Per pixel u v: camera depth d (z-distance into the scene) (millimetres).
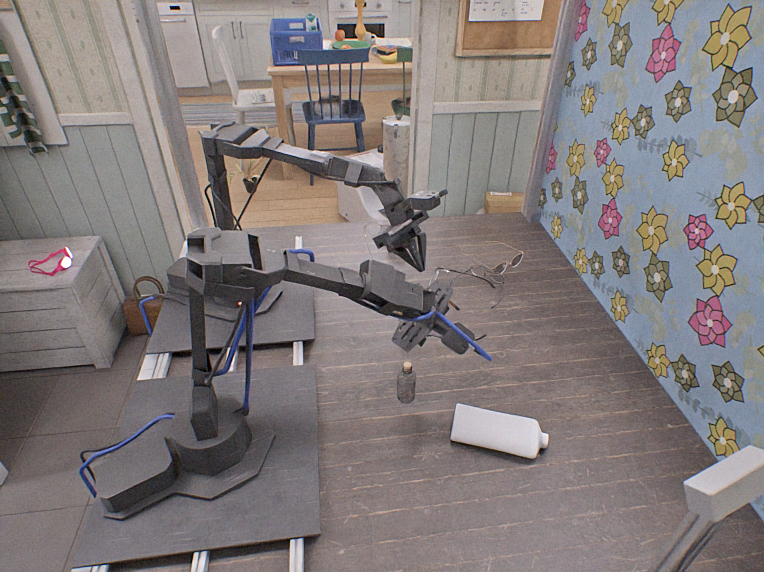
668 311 1070
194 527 822
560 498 897
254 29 4705
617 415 1044
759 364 852
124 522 827
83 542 801
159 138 1944
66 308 1916
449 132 2071
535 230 1632
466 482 919
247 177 3384
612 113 1220
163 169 2000
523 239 1588
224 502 856
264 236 1584
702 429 997
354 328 1247
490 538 839
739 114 855
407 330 958
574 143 1411
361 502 886
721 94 889
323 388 1092
